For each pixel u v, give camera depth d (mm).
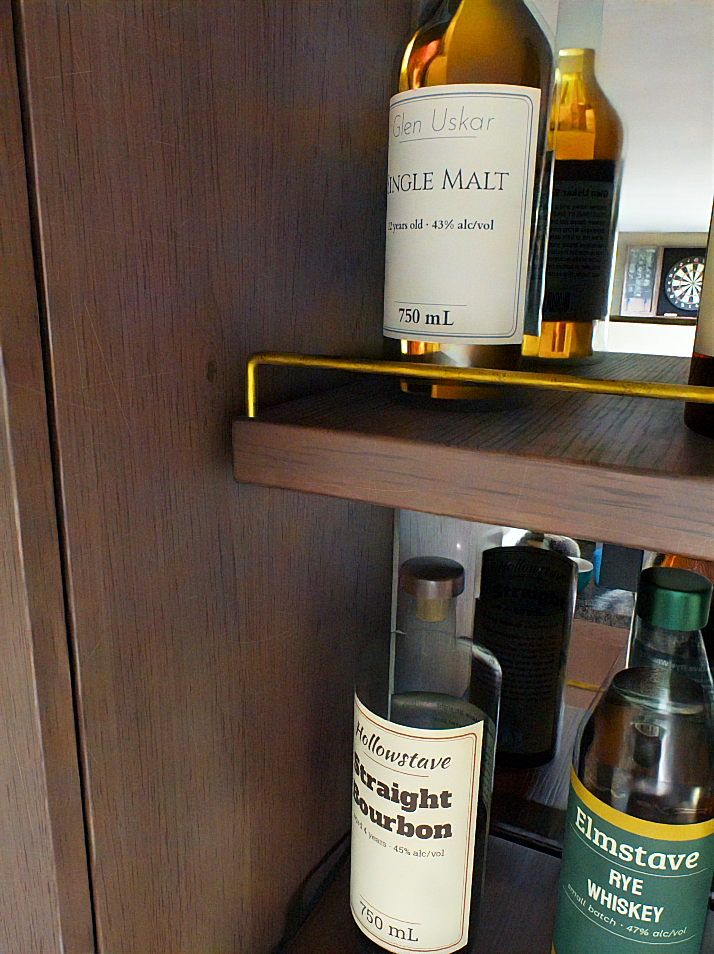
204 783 403
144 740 353
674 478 283
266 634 438
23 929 335
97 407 299
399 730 428
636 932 394
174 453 344
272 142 378
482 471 315
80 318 285
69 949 330
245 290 375
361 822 465
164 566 349
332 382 467
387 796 443
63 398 283
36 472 279
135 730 347
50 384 280
